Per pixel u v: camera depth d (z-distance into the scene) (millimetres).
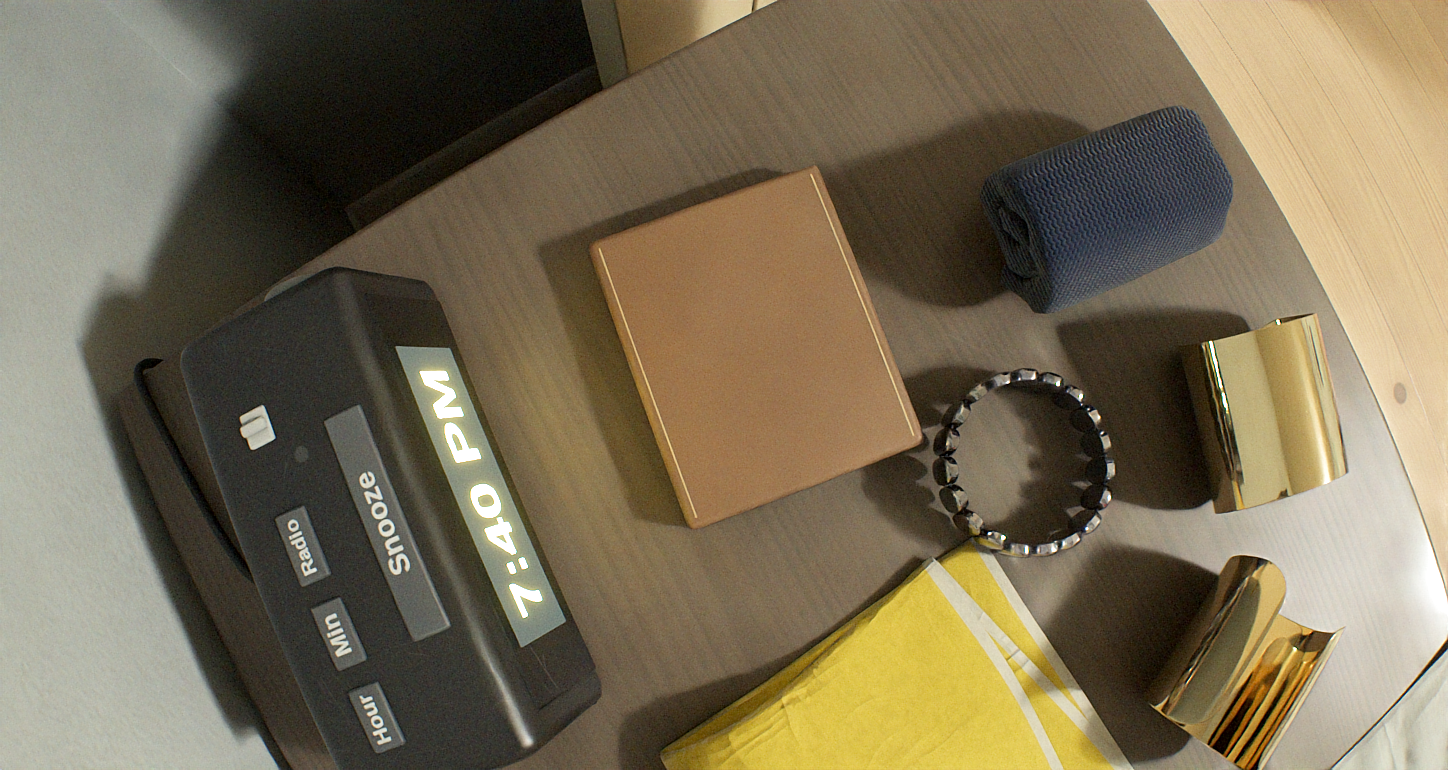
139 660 298
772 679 350
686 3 572
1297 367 317
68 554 286
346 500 291
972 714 340
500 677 287
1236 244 377
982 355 368
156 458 355
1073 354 369
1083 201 320
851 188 375
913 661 347
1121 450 365
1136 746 351
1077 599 358
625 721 348
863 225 373
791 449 345
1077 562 359
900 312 370
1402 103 1273
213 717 326
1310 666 327
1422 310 1229
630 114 377
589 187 373
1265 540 362
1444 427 1207
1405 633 358
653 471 360
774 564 357
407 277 367
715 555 357
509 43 993
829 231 355
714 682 351
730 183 374
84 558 296
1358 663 356
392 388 302
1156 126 328
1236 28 1274
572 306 367
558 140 375
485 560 303
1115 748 347
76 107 456
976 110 381
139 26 610
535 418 361
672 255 353
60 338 349
